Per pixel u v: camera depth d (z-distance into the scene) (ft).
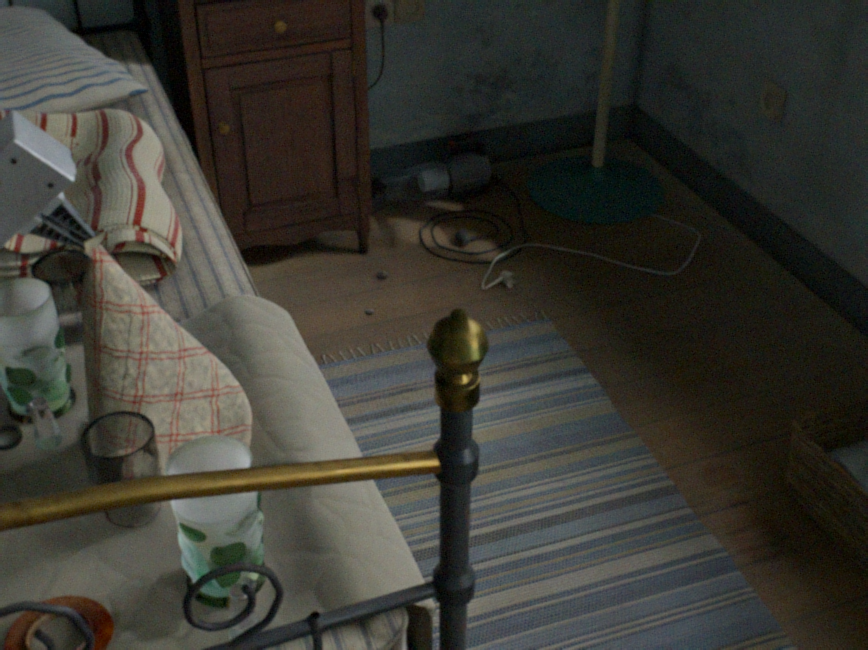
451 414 3.069
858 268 8.350
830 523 6.669
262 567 3.169
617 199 9.914
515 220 9.798
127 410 4.272
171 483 2.858
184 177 6.462
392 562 4.033
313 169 8.670
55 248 5.469
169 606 3.874
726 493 7.034
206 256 5.753
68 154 3.796
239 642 3.293
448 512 3.291
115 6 8.587
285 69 8.127
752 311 8.673
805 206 8.783
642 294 8.859
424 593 3.473
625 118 10.953
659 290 8.907
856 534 6.452
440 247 9.425
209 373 4.493
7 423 4.663
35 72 6.830
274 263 9.209
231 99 8.124
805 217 8.812
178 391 4.386
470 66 10.024
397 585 3.941
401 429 7.491
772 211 9.200
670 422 7.591
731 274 9.103
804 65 8.438
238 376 4.858
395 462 3.114
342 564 3.951
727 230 9.671
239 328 5.090
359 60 8.312
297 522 4.146
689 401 7.774
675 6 9.899
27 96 6.702
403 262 9.230
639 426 7.556
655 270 9.147
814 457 7.038
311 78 8.267
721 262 9.251
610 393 7.843
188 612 3.144
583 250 9.396
